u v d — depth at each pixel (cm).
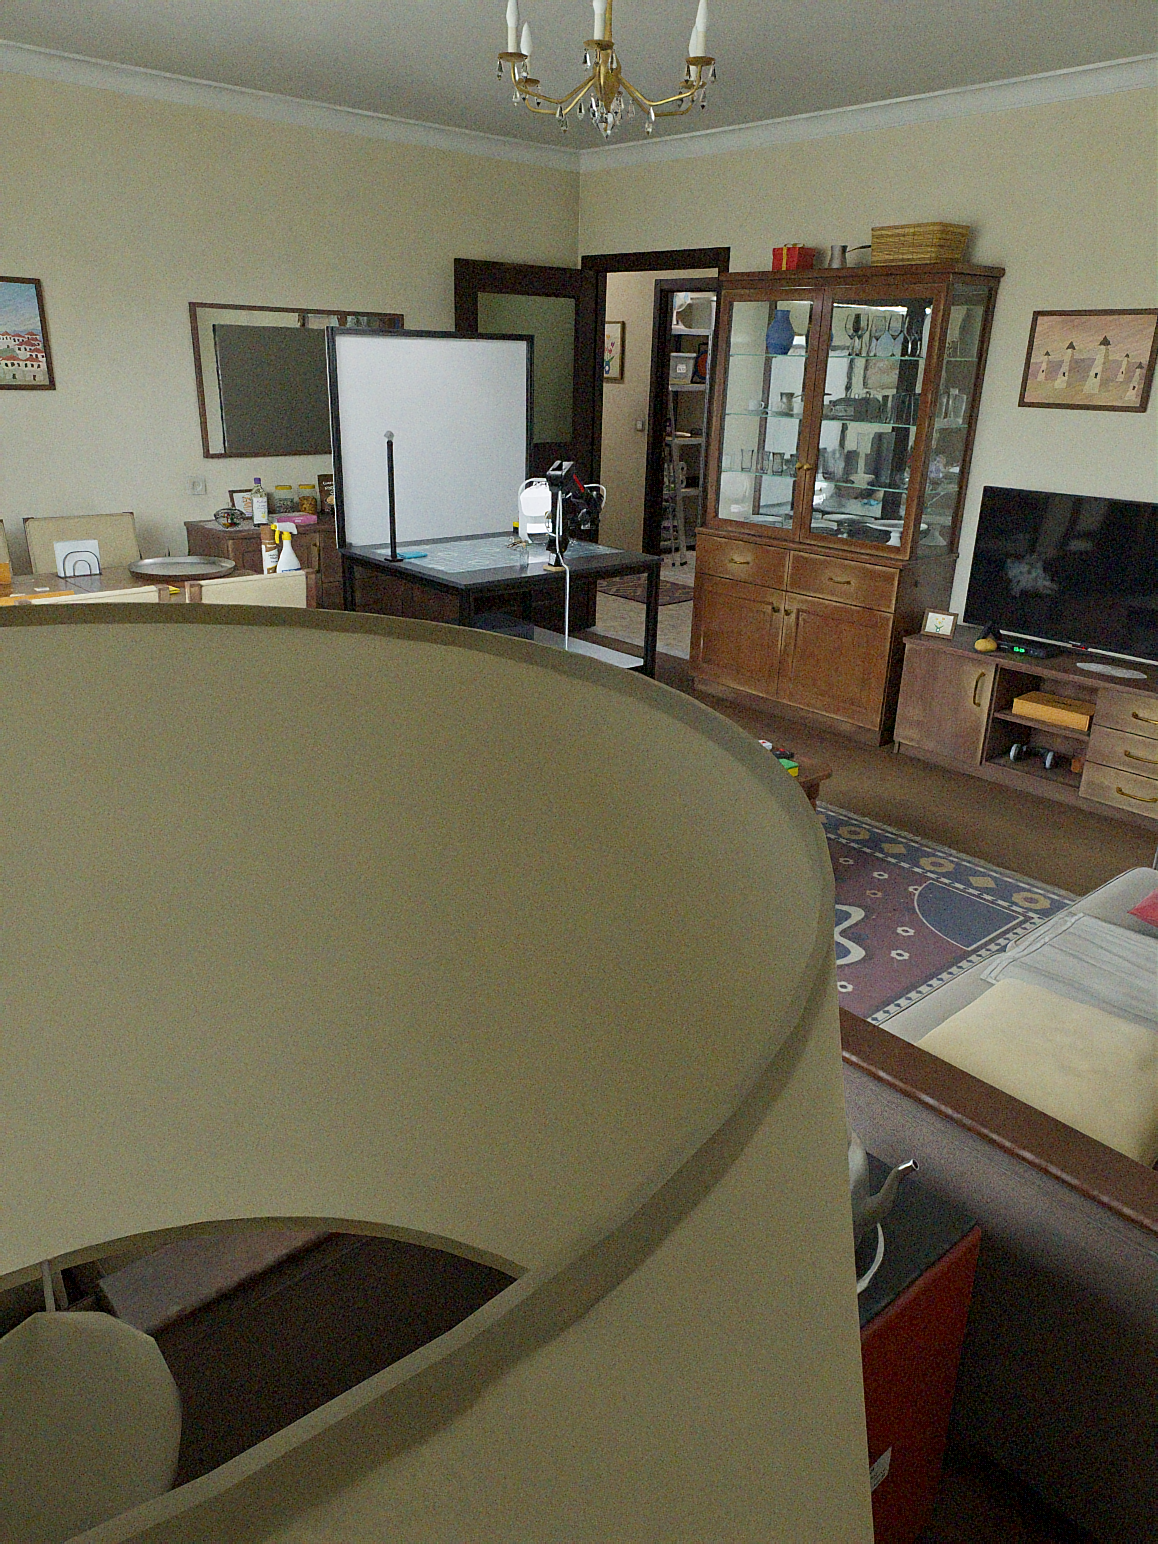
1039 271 442.7
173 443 507.1
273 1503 7.9
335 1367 139.7
